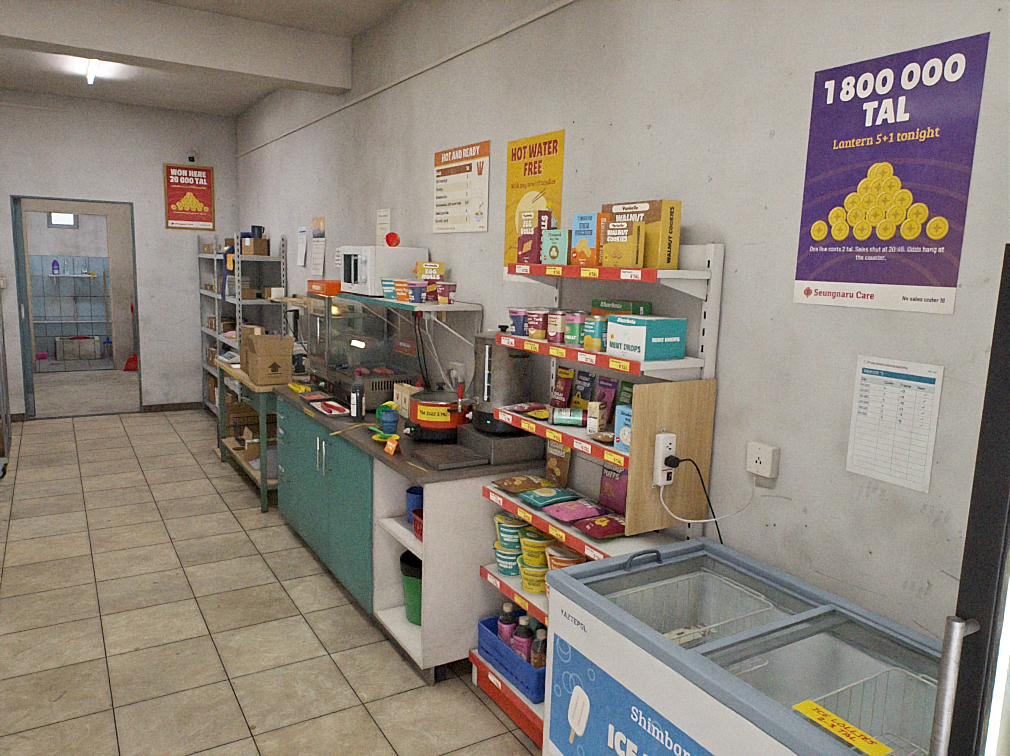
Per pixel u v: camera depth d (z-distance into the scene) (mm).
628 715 1721
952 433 1678
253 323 7480
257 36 4451
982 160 1595
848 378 1889
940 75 1658
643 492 2159
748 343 2155
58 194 6954
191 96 6673
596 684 1820
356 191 4805
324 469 3617
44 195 6900
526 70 3059
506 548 2791
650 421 2131
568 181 2853
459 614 2919
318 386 4422
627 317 2190
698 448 2248
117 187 7188
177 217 7488
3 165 6711
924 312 1717
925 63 1685
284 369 4769
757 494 2156
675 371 2189
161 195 7392
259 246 6346
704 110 2251
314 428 3852
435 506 2790
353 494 3387
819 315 1951
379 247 3760
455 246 3676
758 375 2130
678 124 2346
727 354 2224
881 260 1797
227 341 6585
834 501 1943
